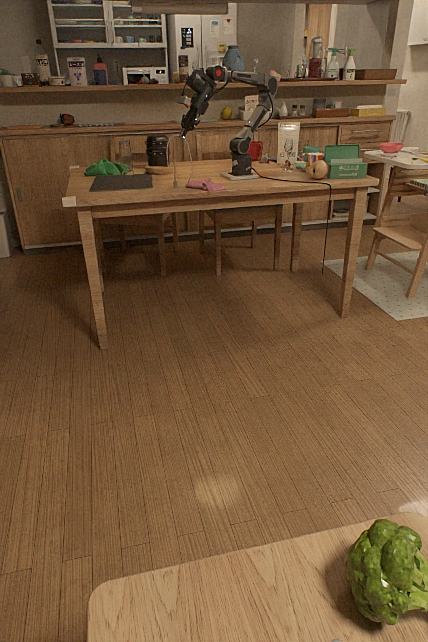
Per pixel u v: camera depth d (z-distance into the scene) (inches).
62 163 121.12
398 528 26.86
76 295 105.79
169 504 53.25
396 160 91.67
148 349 84.02
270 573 29.08
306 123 130.41
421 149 197.98
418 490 54.46
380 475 56.60
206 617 26.76
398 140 212.30
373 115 136.20
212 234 140.76
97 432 64.38
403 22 135.06
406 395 70.68
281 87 135.34
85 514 52.21
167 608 27.25
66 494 54.79
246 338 86.99
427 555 29.99
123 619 26.74
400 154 100.60
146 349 84.03
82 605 43.14
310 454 59.95
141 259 126.39
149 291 107.12
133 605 27.44
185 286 109.37
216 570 29.31
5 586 44.90
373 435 62.92
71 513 52.36
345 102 141.65
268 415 67.02
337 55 168.21
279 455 59.88
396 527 26.18
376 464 58.21
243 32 215.31
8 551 48.25
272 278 112.86
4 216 126.46
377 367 77.60
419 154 96.62
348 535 31.39
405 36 136.97
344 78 132.72
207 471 57.64
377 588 24.06
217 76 73.23
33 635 40.87
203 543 48.70
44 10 194.30
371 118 134.11
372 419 65.86
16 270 120.53
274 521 50.97
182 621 26.59
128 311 98.01
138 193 73.19
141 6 128.84
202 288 108.16
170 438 63.06
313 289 106.60
